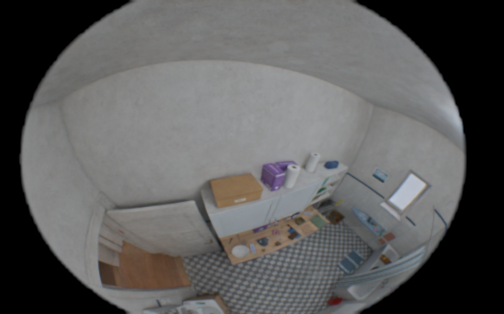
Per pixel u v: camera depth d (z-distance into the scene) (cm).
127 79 44.0
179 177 97.8
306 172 142.7
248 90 78.0
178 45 29.2
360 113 145.1
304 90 91.7
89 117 43.0
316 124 120.0
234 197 91.8
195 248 161.5
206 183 111.8
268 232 183.1
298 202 138.4
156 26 11.1
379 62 17.8
